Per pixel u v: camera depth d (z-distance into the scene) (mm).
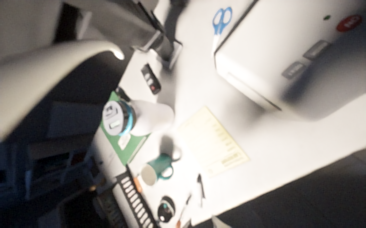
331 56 119
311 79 128
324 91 123
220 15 261
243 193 253
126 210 480
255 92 174
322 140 188
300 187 723
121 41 123
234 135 257
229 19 246
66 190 2553
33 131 1238
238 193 258
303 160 201
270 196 806
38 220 1990
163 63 335
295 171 207
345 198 630
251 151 241
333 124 181
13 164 1341
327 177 661
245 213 894
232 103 256
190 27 301
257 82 156
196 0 289
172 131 348
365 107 164
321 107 125
